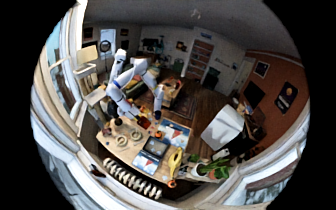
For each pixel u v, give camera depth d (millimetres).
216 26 1760
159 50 3896
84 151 529
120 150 644
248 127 1266
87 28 1215
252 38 1087
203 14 1261
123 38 3381
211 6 748
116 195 357
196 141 1711
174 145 822
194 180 990
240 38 1651
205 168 551
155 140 824
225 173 535
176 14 1724
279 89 727
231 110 1315
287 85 472
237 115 1243
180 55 4589
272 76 945
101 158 985
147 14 1880
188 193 870
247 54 2198
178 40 4046
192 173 657
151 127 931
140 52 4156
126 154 640
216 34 2489
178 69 4730
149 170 561
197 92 3385
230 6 469
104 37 2326
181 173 1041
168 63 4794
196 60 3605
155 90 942
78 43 478
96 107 721
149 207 355
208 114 2478
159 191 571
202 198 544
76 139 572
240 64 2795
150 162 617
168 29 3754
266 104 1134
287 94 487
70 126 499
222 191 498
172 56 4787
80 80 600
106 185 394
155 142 807
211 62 3381
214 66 3433
